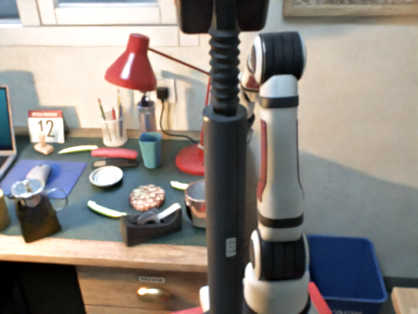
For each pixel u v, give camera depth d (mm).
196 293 1215
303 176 1723
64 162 1519
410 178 1671
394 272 1920
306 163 1692
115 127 1568
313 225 1841
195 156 1483
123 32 1512
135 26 1499
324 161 1678
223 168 562
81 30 1526
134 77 1146
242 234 634
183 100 1617
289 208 683
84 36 1536
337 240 1782
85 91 1645
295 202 683
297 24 1429
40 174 1401
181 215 1198
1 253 1189
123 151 1469
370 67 1473
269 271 718
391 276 1933
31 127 1635
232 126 532
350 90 1522
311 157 1676
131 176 1443
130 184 1407
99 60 1575
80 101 1670
